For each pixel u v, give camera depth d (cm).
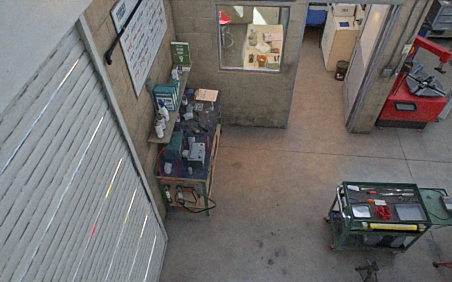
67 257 178.2
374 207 320.8
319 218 400.9
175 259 370.2
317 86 569.5
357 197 328.6
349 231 322.6
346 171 447.2
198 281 353.7
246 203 416.7
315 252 372.6
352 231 323.8
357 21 547.8
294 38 382.0
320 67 606.1
